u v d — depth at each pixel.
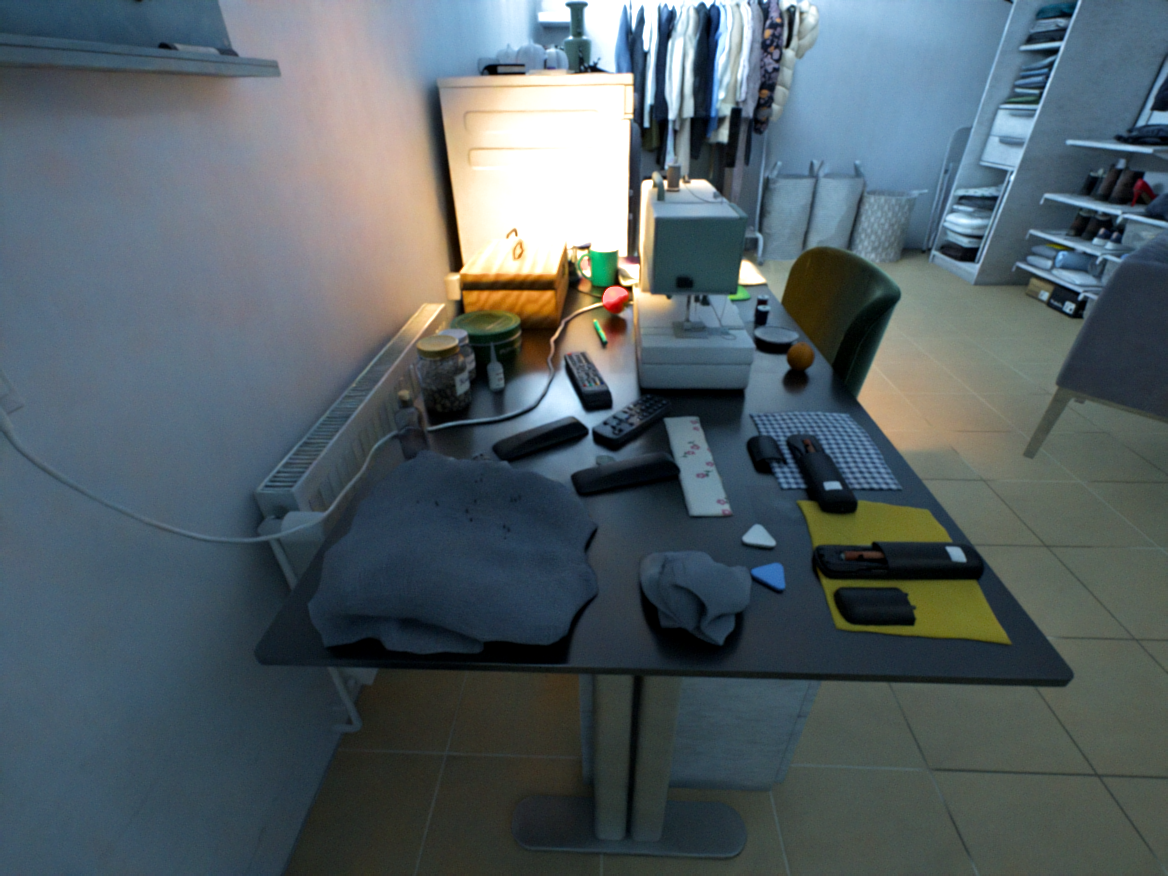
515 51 2.257
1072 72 3.094
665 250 0.807
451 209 1.919
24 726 0.533
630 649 0.507
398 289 1.452
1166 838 0.988
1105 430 2.163
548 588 0.527
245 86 0.841
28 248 0.531
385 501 0.594
